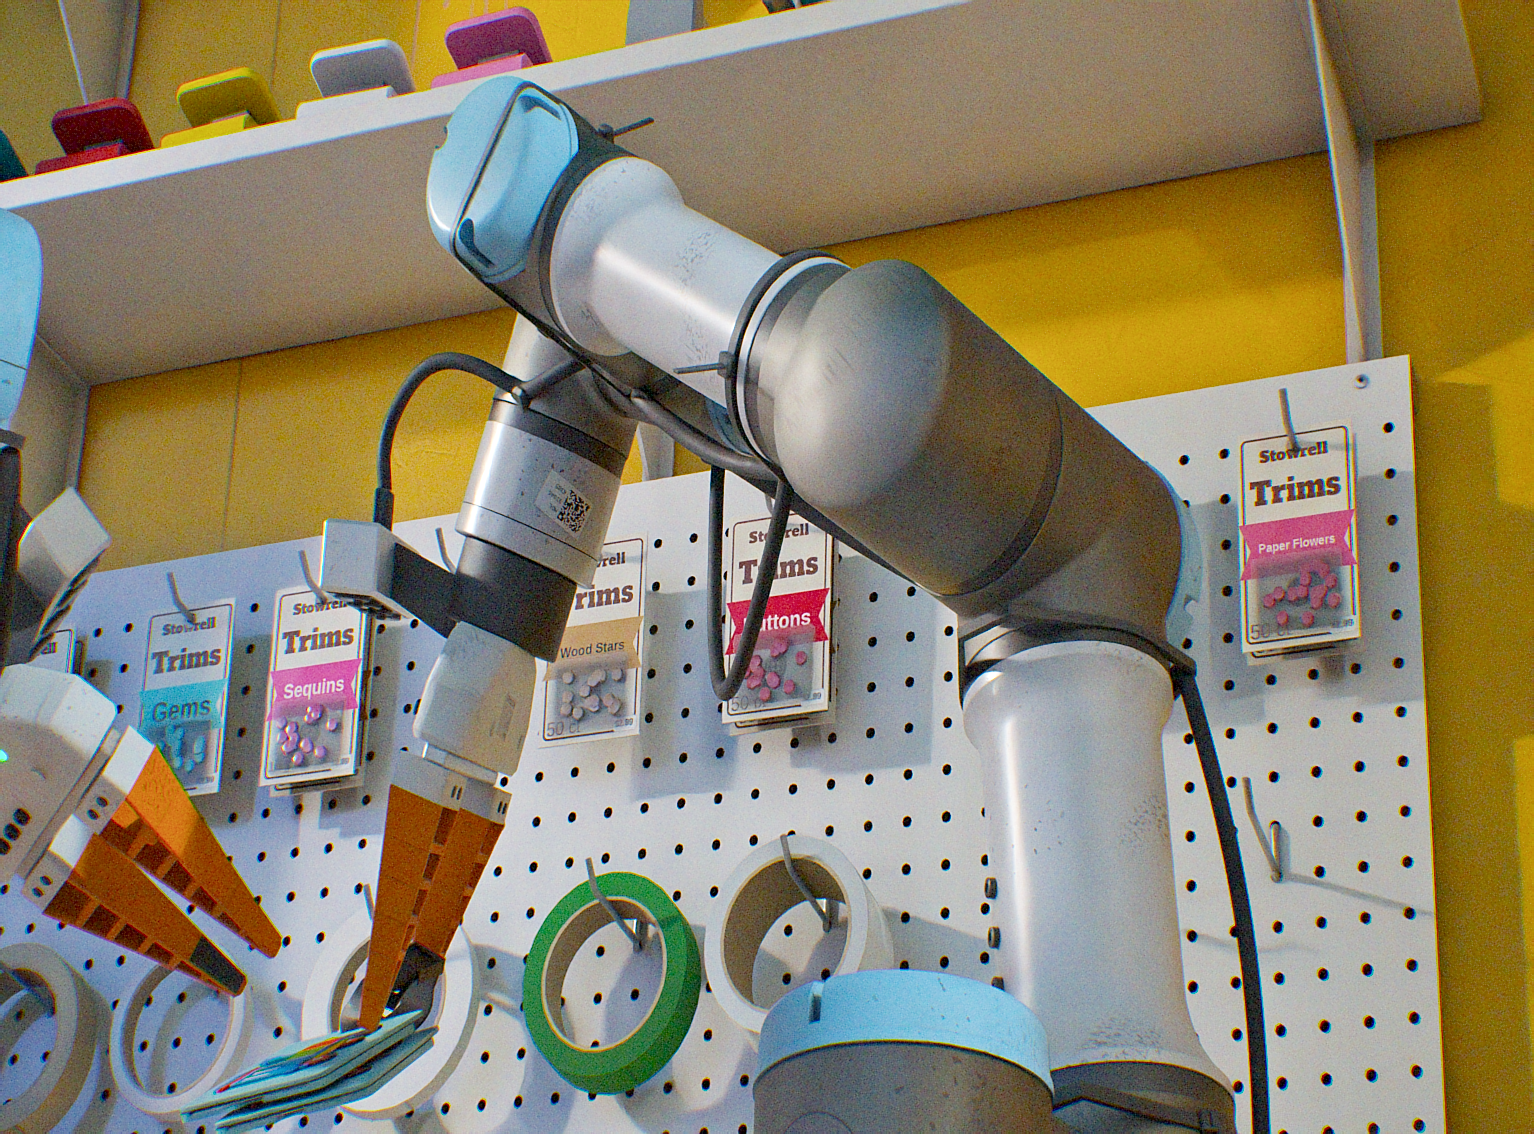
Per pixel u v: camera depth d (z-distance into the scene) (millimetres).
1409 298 1887
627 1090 1830
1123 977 998
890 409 995
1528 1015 1704
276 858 2016
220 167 2014
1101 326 1960
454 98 1955
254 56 2312
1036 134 1942
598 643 1937
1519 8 1931
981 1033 879
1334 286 1909
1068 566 1053
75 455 2229
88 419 2245
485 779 1343
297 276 2117
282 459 2165
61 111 2152
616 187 1138
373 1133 1916
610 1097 1864
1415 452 1849
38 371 2205
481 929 1939
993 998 886
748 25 1890
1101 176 1976
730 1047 1847
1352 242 1862
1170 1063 976
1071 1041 981
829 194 2006
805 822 1882
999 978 1022
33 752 1191
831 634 1894
